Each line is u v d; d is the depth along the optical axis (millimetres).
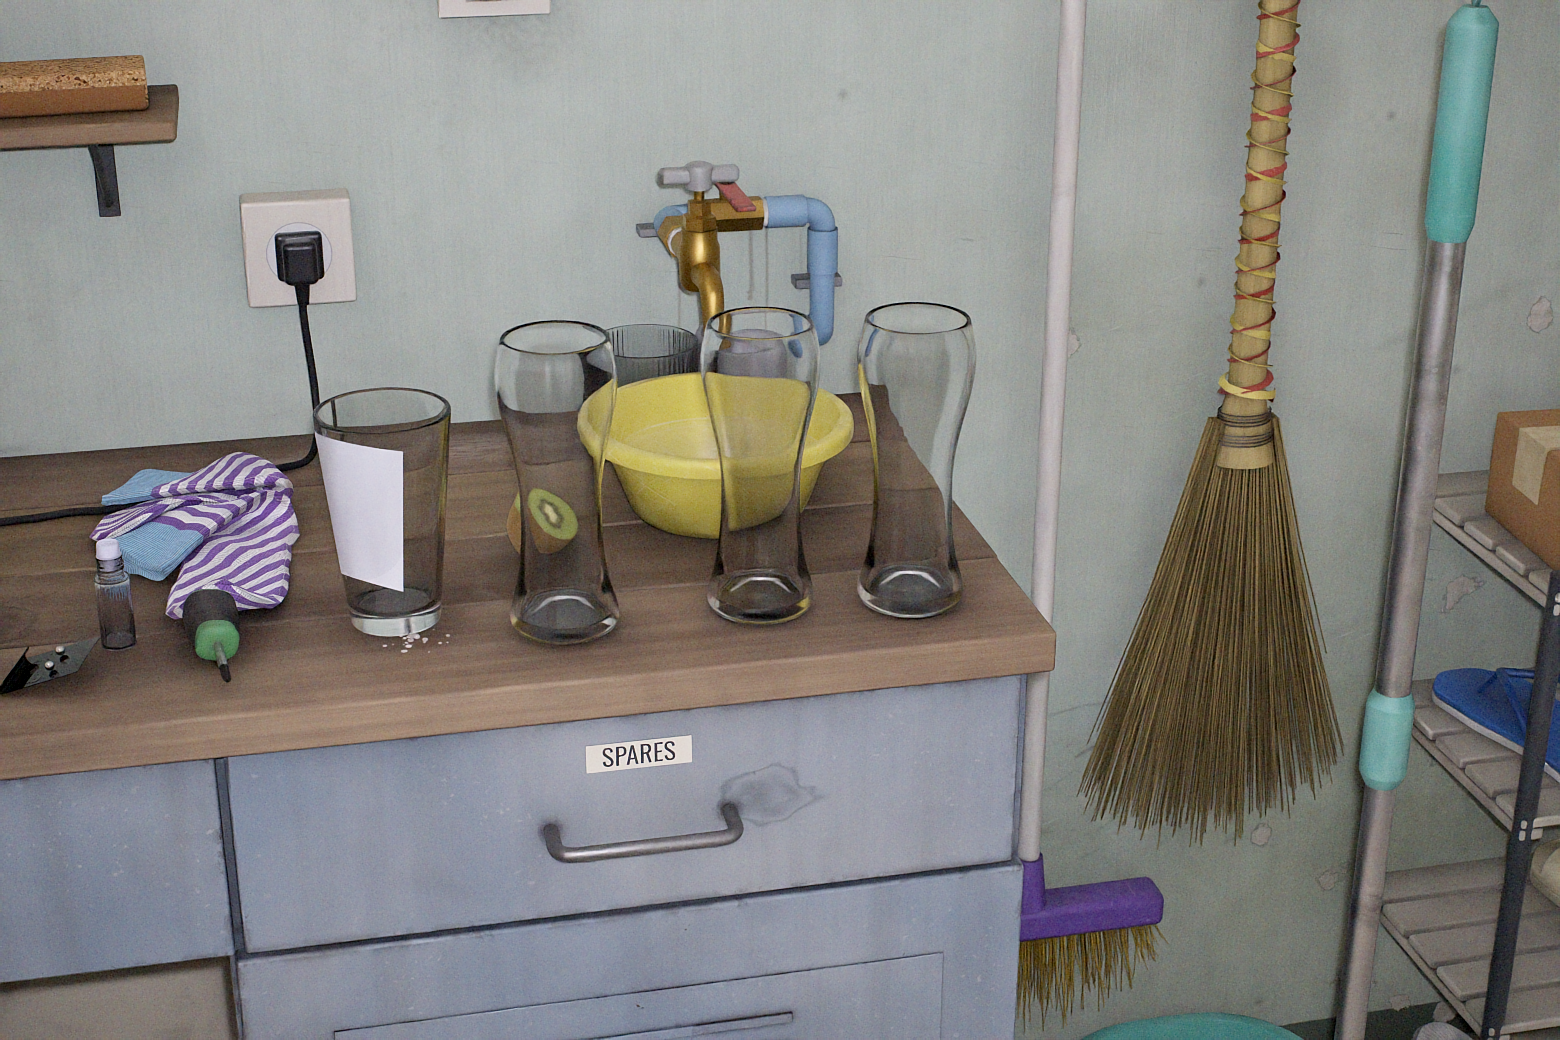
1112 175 1919
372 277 1805
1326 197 1973
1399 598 1556
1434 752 2078
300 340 1812
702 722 1481
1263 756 2157
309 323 1808
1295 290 2001
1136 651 2058
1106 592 2076
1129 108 1899
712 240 1669
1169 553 2025
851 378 1935
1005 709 1531
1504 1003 2009
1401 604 1556
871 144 1859
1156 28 1877
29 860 1408
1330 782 2219
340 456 1429
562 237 1829
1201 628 2059
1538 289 2059
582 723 1461
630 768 1481
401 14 1732
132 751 1382
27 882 1414
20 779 1386
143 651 1468
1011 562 2040
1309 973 2306
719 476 1576
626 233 1840
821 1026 1595
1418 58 1943
